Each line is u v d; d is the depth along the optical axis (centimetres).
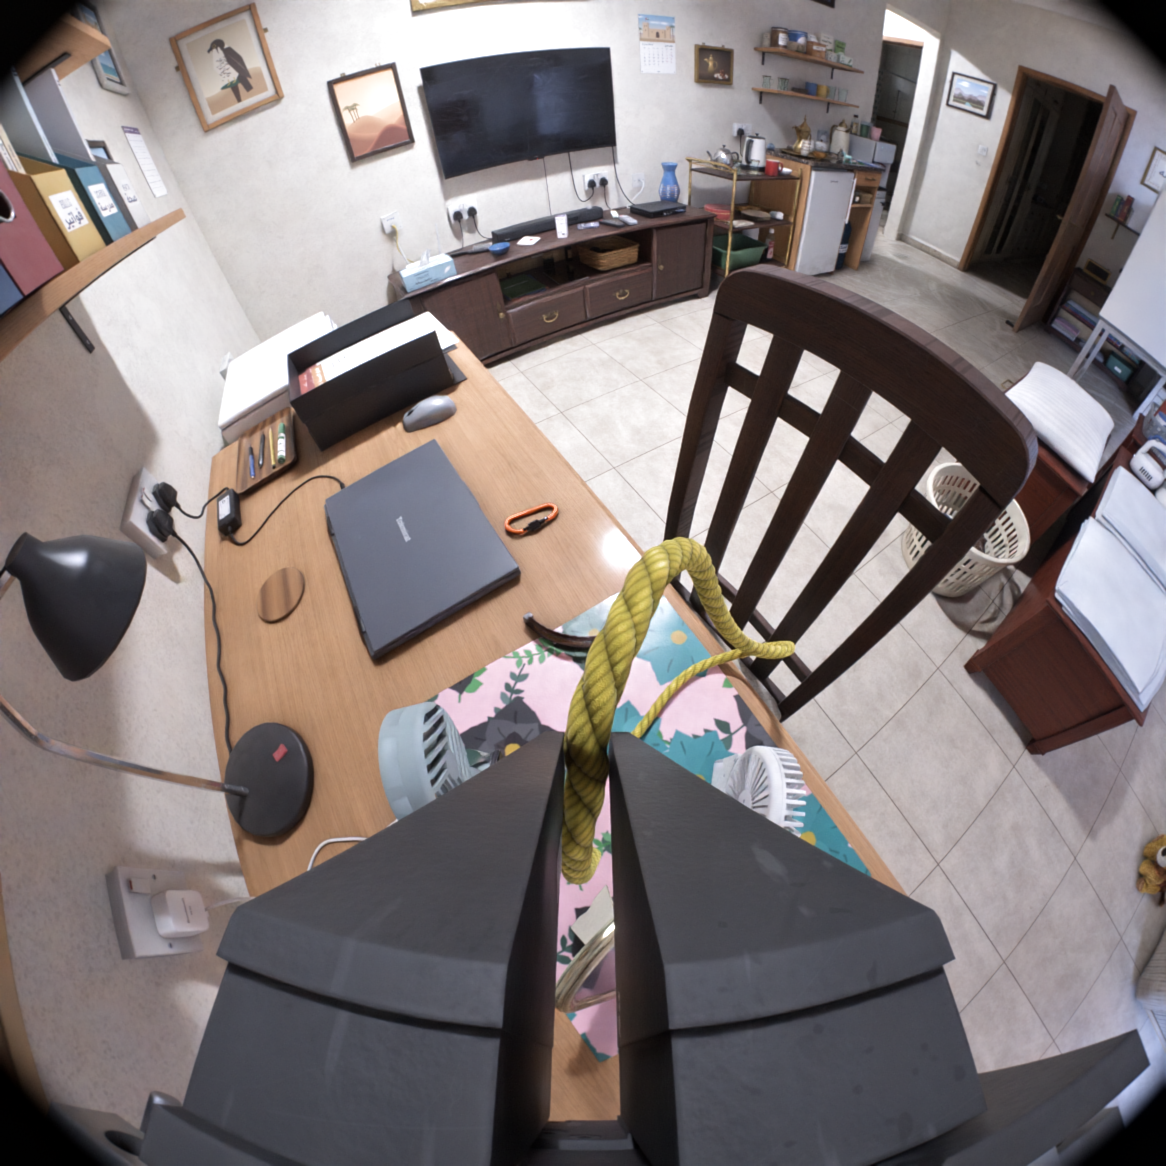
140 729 37.4
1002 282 296.6
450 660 53.5
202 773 44.8
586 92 147.6
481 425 76.4
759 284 43.3
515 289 201.7
